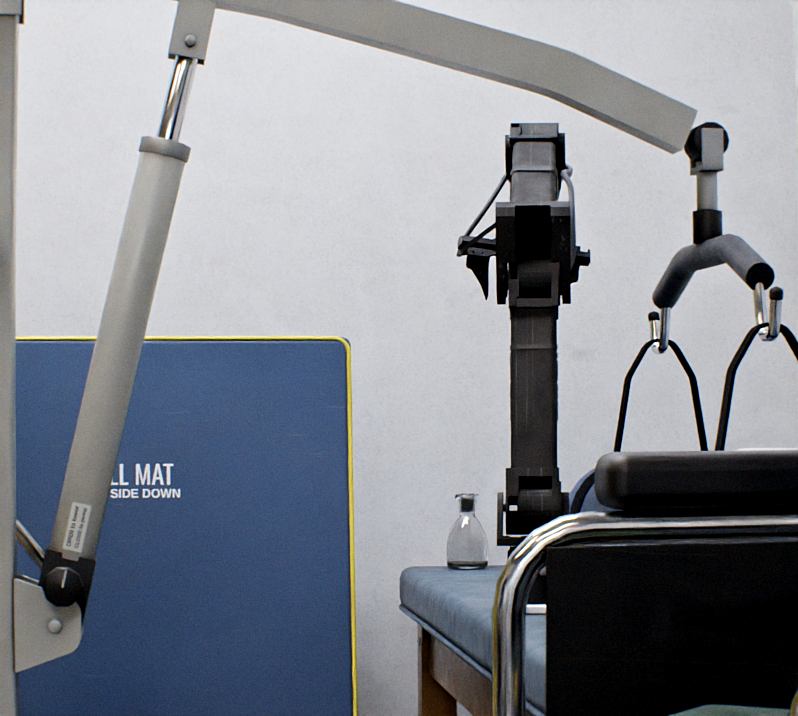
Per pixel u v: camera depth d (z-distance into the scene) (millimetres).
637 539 1232
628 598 1224
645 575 1226
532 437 2257
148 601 2674
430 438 3037
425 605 2619
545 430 2258
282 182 3019
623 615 1223
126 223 2124
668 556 1228
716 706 1134
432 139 3048
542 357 2278
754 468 1239
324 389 2748
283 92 3022
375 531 3023
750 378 3099
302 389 2745
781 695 1238
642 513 1235
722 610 1233
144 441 2708
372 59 3040
